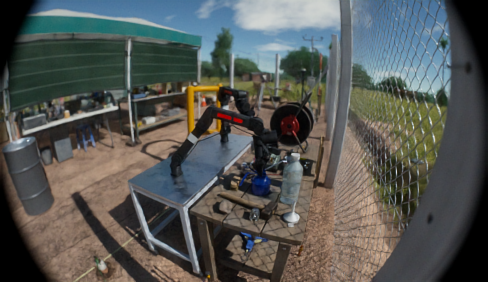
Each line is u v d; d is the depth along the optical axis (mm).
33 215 960
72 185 1678
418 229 167
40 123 1572
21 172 880
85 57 2036
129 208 1558
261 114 6215
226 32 40359
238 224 734
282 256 678
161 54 3555
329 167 2014
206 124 924
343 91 1770
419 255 138
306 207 841
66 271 659
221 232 1426
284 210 826
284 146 1646
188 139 954
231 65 8236
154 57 3410
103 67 2401
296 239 644
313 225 1492
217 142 1594
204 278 617
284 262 684
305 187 1015
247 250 972
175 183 951
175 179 990
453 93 133
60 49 1595
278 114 1522
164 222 1210
